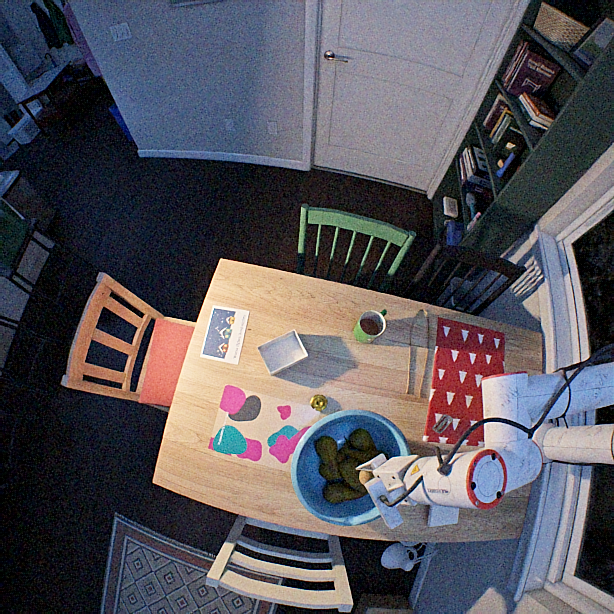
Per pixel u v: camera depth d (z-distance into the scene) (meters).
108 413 1.485
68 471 1.322
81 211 2.061
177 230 1.949
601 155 0.620
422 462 0.375
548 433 0.541
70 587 1.001
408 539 0.669
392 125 1.641
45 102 2.767
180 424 0.804
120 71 1.407
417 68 1.203
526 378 0.342
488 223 1.193
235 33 1.163
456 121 1.436
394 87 1.374
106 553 1.141
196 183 2.115
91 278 1.817
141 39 1.183
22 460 1.305
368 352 0.889
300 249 1.123
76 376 0.758
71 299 1.757
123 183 2.156
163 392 1.006
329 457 0.699
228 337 0.904
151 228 1.962
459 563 0.892
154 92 1.598
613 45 0.326
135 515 1.264
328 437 0.753
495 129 1.162
